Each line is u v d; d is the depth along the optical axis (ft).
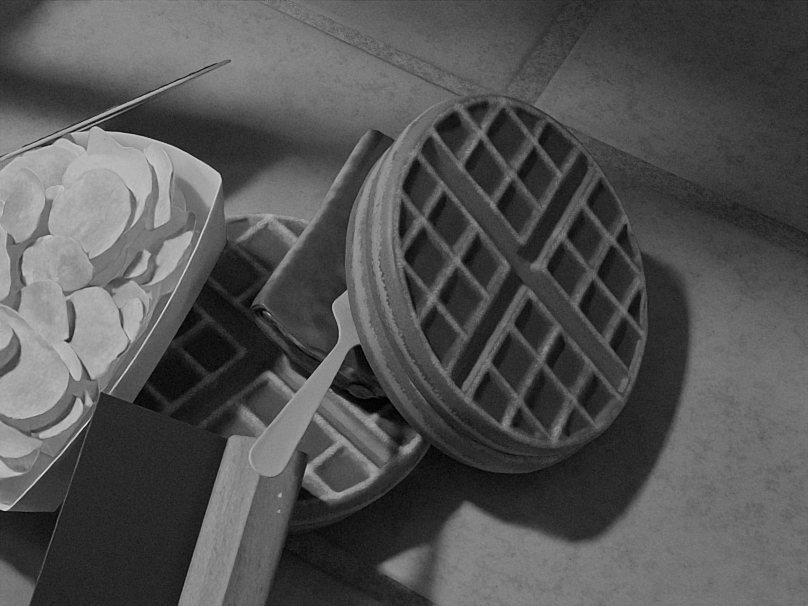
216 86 3.385
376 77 3.415
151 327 2.856
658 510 2.894
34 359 2.692
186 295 2.789
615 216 2.991
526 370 2.773
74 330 2.708
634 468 2.937
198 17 3.487
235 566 2.543
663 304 3.132
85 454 2.604
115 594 2.561
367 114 3.359
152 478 2.617
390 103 3.377
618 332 2.927
